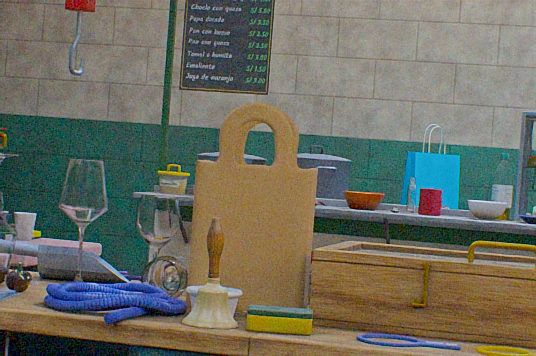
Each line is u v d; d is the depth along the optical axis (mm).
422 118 6651
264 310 1944
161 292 2131
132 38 7027
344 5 6751
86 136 7087
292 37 6816
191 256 2177
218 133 6909
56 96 7130
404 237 5008
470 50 6595
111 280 2441
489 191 6568
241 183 2167
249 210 2165
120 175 7039
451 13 6619
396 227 5015
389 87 6692
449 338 2015
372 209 4902
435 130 6634
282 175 2160
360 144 6726
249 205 2165
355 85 6734
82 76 7095
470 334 2008
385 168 6695
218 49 5203
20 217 4650
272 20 5151
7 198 7196
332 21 6765
